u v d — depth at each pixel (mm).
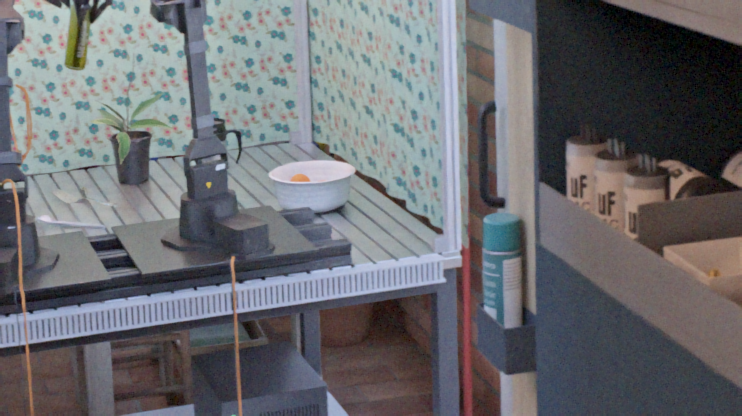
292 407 4149
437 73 3678
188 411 4636
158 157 5034
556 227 1737
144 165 4357
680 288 1455
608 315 1619
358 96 4253
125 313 3416
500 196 2924
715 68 1791
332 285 3501
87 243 3665
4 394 5613
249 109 4658
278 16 4638
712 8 1352
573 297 1706
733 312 1360
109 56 4539
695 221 1553
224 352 4447
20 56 4498
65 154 4556
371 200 4030
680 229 1552
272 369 4298
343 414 4527
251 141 4675
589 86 1769
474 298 4612
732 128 1807
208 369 4334
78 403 5470
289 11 4634
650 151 1794
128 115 4585
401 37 3921
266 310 3521
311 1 4585
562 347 1747
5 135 3515
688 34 1778
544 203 1765
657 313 1508
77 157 4576
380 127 4145
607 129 1781
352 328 5783
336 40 4409
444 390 3642
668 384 1495
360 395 5362
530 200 2768
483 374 4590
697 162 1806
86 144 4583
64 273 3463
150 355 5363
